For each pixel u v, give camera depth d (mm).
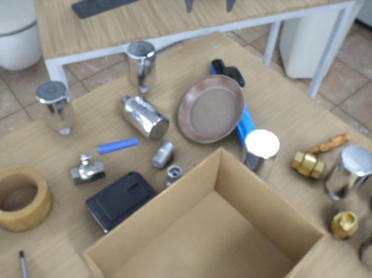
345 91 2065
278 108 816
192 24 987
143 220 537
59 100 662
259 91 848
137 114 727
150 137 726
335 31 1198
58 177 694
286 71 2121
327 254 611
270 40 1601
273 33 1568
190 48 939
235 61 912
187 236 623
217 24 1006
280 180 700
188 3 579
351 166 582
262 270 589
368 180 703
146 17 1003
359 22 2460
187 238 620
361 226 643
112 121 783
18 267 587
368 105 2001
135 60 742
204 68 893
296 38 1923
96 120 784
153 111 725
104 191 646
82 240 618
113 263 557
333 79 2125
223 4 1050
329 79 2124
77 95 2004
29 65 1937
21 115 1907
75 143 745
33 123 775
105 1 1005
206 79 777
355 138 767
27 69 2128
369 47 2320
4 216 590
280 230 577
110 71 2128
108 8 1015
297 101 830
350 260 605
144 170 708
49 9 1020
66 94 673
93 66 2153
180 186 557
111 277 577
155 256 600
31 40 1751
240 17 1014
